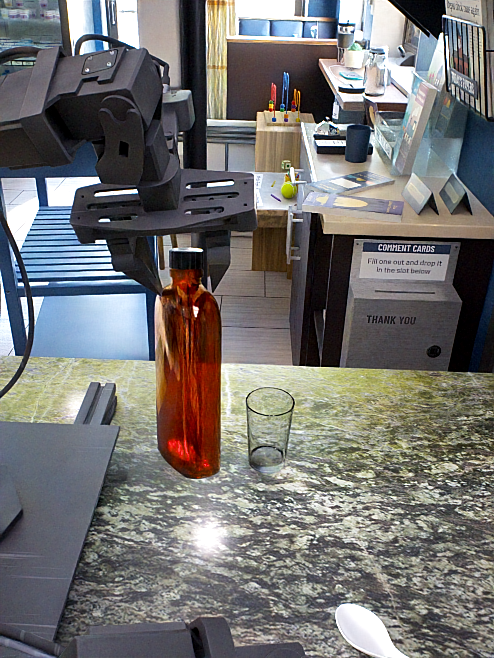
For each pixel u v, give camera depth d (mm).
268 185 2782
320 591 735
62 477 820
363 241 1412
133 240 552
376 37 3135
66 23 4140
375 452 948
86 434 895
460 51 1428
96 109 429
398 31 3119
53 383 1082
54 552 716
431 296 1402
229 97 3367
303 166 2113
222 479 891
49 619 644
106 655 223
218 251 540
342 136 1973
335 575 755
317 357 1978
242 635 685
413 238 1410
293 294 2397
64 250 2149
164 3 1214
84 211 527
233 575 752
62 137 457
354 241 1413
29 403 1032
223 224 522
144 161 472
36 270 2007
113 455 929
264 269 3215
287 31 4586
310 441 966
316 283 1856
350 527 820
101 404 966
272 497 863
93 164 1777
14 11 4224
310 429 991
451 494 876
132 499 854
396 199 1530
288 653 281
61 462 844
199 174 536
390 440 973
